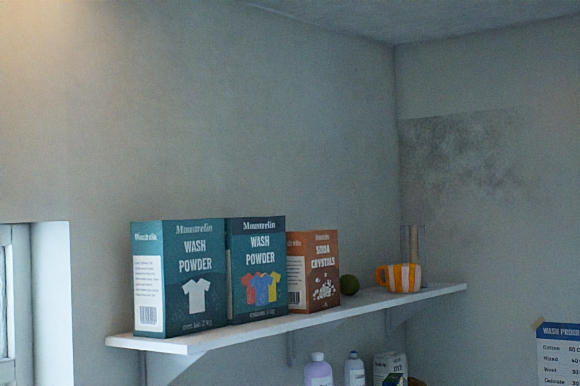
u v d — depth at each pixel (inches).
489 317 94.66
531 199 91.46
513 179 92.81
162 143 68.40
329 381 76.29
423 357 100.18
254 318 67.74
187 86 71.24
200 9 73.11
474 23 91.33
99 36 63.34
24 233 62.72
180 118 70.32
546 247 90.36
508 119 93.19
